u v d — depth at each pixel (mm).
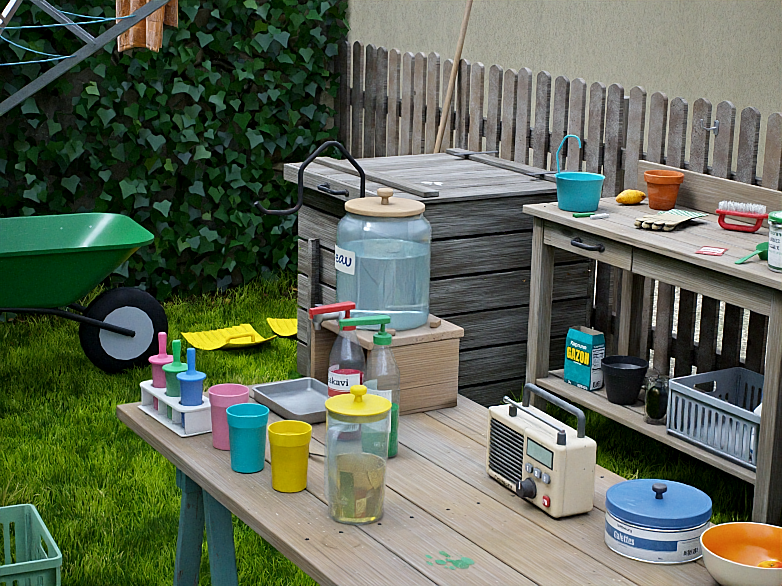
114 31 3614
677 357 5171
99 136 6332
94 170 6440
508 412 2511
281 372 5705
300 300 5602
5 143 6335
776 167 4671
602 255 4564
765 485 4051
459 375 5109
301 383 2997
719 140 4879
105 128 6425
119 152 6463
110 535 4181
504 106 5917
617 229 4505
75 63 3659
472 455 2667
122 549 4077
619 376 4646
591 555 2256
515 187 5114
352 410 2299
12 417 5081
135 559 4030
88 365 5679
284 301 6700
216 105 6606
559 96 5600
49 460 4716
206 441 2705
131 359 5617
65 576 3878
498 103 5957
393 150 6703
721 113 4858
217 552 2680
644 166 5047
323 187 5138
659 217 4562
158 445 2712
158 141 6449
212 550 2677
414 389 2874
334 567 2191
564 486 2370
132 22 3597
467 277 5035
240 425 2526
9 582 3399
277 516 2373
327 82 7079
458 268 5006
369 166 5466
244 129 6643
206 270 6783
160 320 5631
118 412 2884
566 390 4828
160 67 6409
